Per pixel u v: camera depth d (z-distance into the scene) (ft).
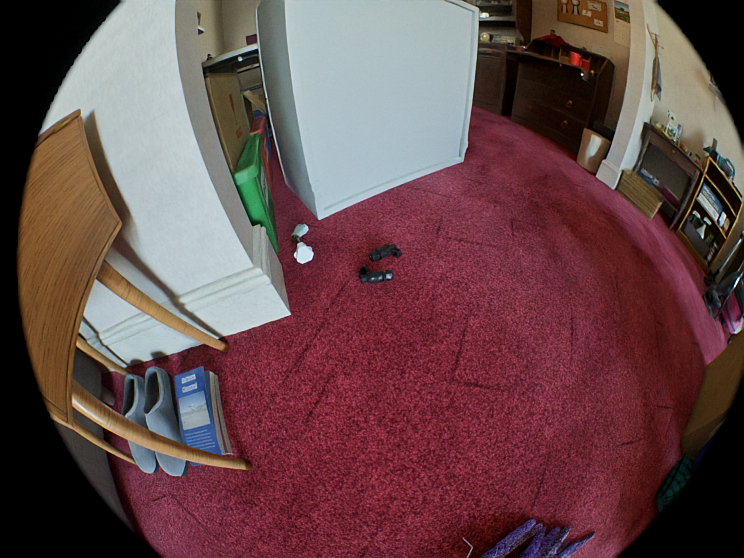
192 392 1.027
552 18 3.278
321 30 1.194
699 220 1.724
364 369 1.372
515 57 4.447
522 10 3.641
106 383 0.824
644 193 2.632
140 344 1.035
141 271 0.843
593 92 3.213
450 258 2.006
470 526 0.631
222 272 1.177
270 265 1.472
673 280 1.653
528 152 4.089
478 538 0.553
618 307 1.535
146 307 0.726
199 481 0.659
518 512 0.631
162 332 1.107
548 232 2.269
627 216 2.697
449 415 1.157
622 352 1.225
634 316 1.431
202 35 2.920
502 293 1.742
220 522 0.470
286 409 1.164
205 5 2.202
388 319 1.619
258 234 1.467
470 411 1.161
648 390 0.891
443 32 1.756
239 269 1.227
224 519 0.505
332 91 1.661
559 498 0.609
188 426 0.854
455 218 2.394
